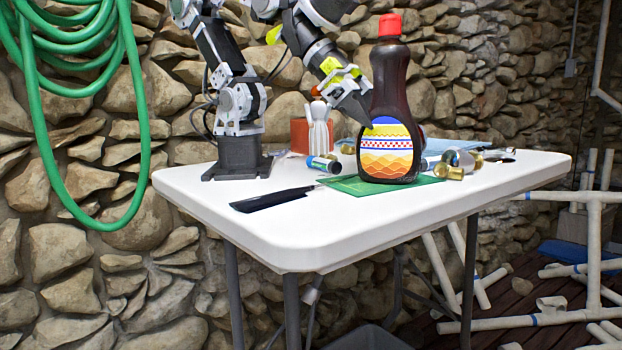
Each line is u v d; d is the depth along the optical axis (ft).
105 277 3.237
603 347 4.286
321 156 2.654
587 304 5.080
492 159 2.487
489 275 6.139
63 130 2.913
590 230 4.978
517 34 6.724
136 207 2.808
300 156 3.037
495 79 6.905
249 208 1.656
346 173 2.346
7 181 2.849
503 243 7.251
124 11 2.542
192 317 3.678
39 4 2.812
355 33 4.436
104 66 3.130
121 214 3.159
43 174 2.838
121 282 3.209
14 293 2.818
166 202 3.540
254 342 4.178
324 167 2.352
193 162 3.586
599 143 10.267
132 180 3.314
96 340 3.095
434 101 5.879
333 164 2.342
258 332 4.203
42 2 2.820
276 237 1.351
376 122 1.925
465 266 3.114
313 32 1.966
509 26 6.604
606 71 9.882
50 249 2.845
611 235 8.573
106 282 3.226
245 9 3.776
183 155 3.577
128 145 3.214
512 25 6.606
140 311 3.339
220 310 3.729
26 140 2.819
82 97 2.690
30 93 2.416
